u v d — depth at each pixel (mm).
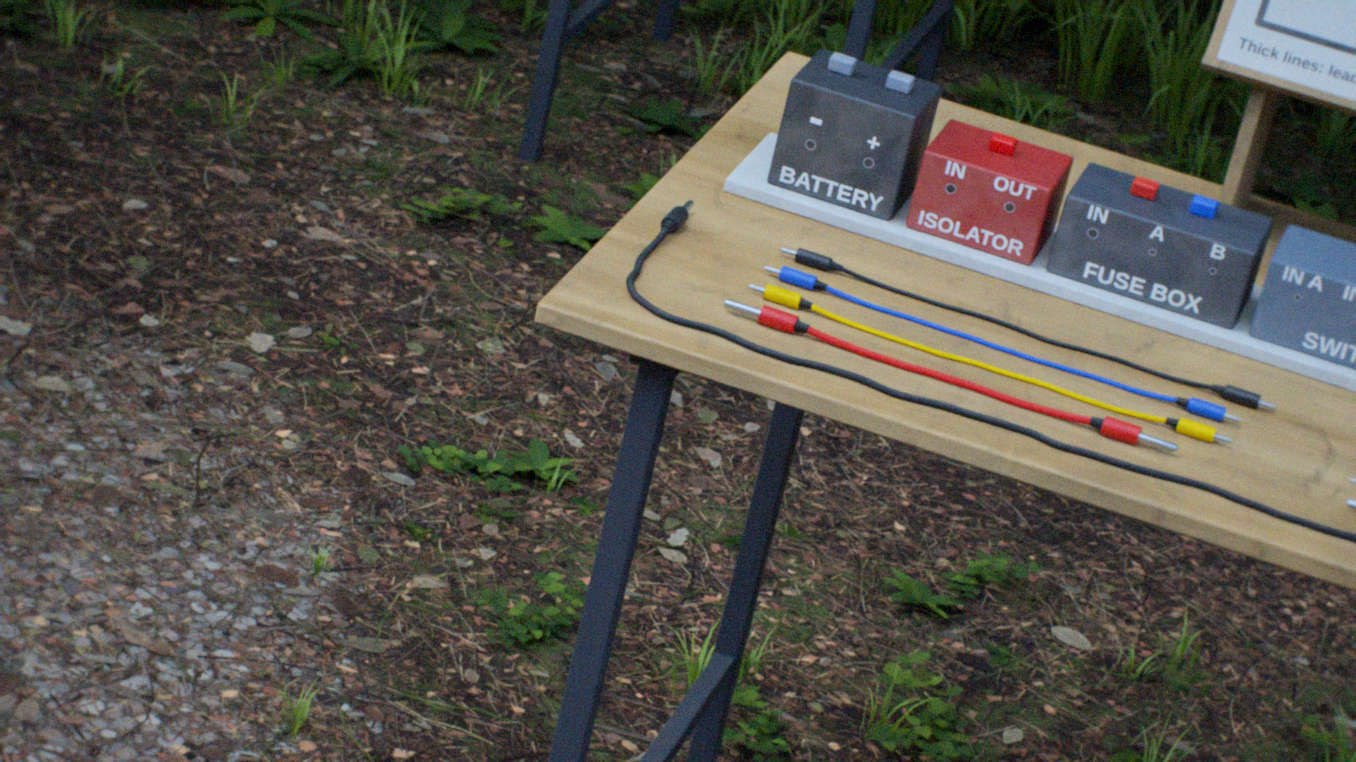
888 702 3933
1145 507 2796
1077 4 5784
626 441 2945
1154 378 2996
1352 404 3032
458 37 5444
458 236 4842
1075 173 3359
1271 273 3054
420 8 5507
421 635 3926
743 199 3146
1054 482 2810
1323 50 3166
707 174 3178
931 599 4223
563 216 4926
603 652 3019
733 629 3646
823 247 3091
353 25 5306
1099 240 3087
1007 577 4234
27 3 5202
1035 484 2815
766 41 5629
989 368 2941
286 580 3975
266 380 4376
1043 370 2965
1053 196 3109
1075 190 3093
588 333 2879
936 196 3114
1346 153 5769
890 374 2898
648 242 3026
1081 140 5543
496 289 4730
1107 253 3089
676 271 2987
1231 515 2803
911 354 2940
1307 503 2849
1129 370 3000
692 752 3708
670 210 3093
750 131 3286
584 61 5491
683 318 2896
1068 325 3054
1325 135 5870
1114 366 3000
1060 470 2810
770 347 2897
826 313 2963
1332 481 2893
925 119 3139
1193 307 3084
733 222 3099
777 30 5638
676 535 4246
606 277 2949
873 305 2999
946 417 2851
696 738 3701
